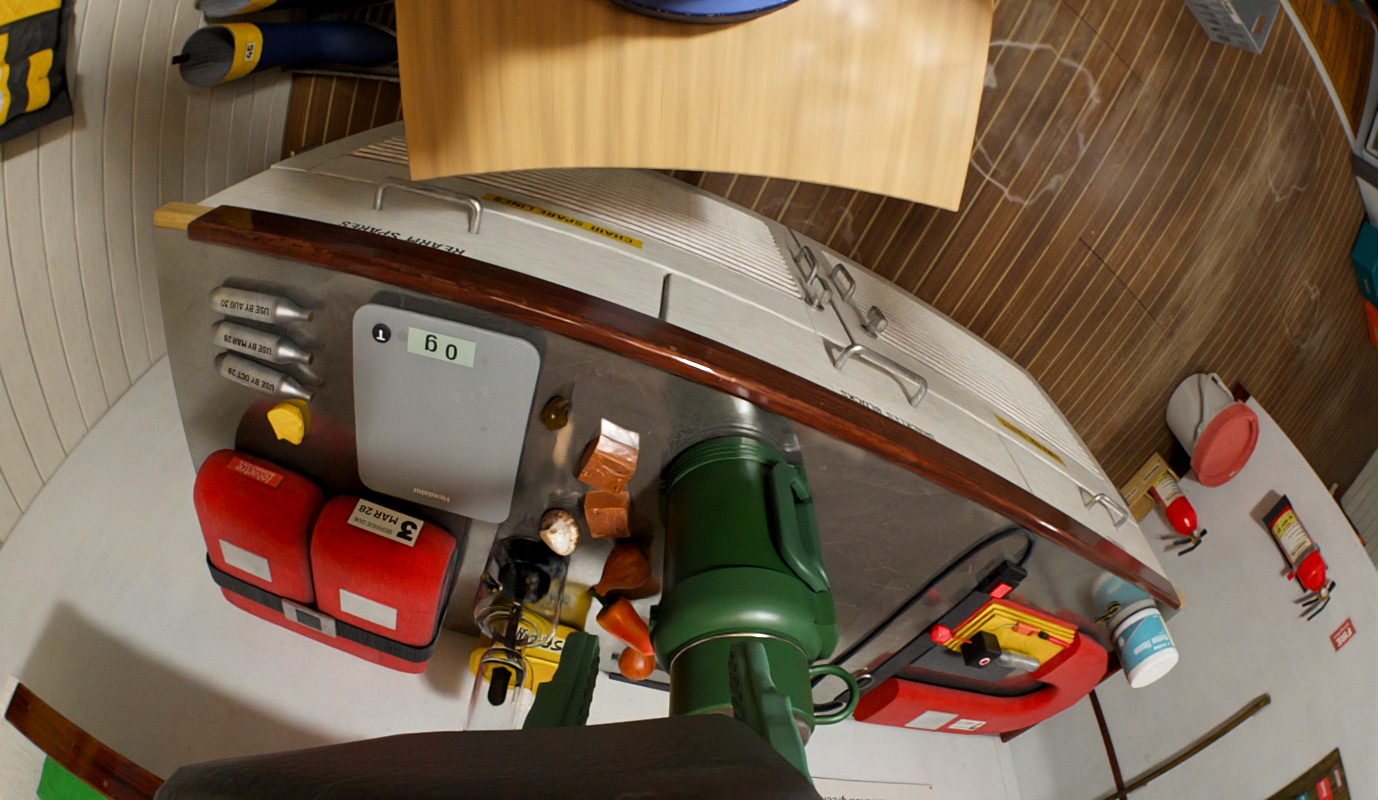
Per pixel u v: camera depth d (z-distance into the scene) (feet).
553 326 1.298
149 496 2.127
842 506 1.778
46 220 1.154
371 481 1.722
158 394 2.523
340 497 1.728
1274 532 2.984
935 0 0.626
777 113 0.862
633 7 0.656
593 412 1.567
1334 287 2.303
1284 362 3.327
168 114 1.669
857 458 1.630
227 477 1.528
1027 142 2.813
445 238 1.456
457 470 1.671
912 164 0.897
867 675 2.557
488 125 0.894
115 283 1.941
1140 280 3.347
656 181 2.951
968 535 1.845
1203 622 3.894
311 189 1.437
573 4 0.713
